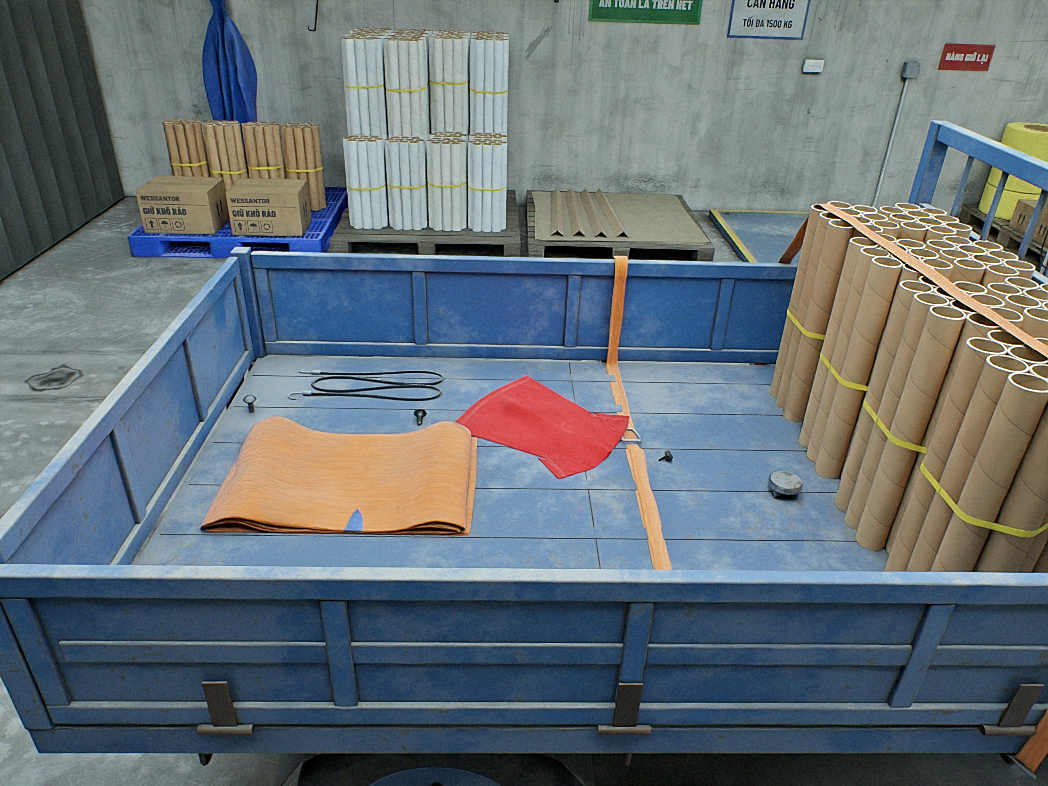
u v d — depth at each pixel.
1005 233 5.023
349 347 2.155
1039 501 1.140
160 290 4.048
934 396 1.359
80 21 4.770
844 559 1.513
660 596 1.037
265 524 1.524
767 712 1.165
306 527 1.523
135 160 5.313
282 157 4.800
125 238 4.704
